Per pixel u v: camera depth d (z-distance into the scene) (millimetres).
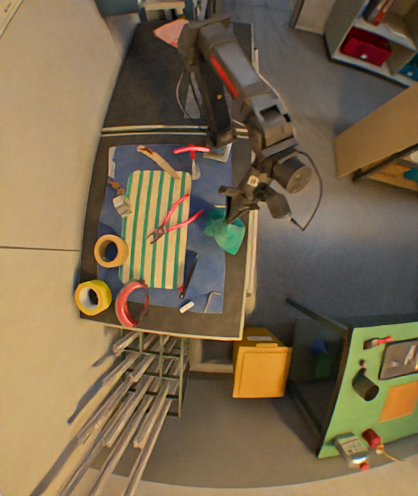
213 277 670
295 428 862
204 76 378
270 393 1031
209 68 361
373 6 951
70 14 357
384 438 640
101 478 414
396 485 423
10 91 290
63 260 591
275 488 522
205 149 462
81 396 644
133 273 667
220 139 541
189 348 1478
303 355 1269
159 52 706
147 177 678
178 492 503
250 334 1303
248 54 704
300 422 905
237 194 425
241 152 686
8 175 346
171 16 950
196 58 333
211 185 681
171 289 669
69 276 626
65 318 599
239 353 1051
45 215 492
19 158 368
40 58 332
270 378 1035
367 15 1045
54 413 477
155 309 668
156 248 670
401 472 469
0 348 332
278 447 740
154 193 676
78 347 665
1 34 218
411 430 639
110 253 674
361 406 650
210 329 665
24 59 292
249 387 1034
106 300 629
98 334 826
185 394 1170
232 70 284
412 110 801
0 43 225
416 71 1347
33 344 442
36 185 441
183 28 265
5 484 242
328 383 1277
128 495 388
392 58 1386
